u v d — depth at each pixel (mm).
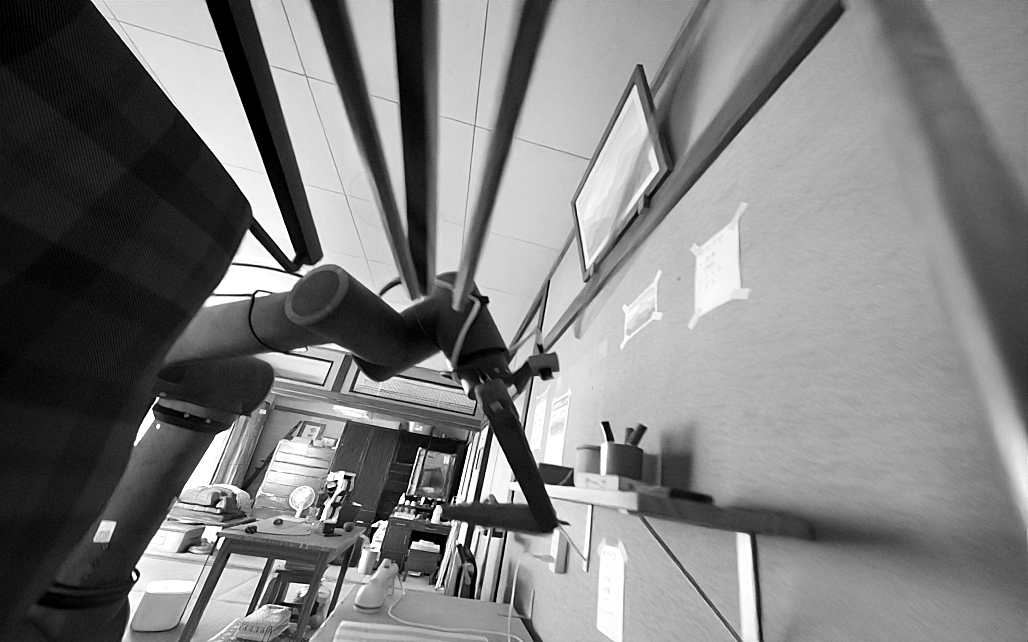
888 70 153
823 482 364
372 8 1090
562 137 1379
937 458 285
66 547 141
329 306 384
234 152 1722
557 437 1279
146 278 148
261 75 191
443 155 1544
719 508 348
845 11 485
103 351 141
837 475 353
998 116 300
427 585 4096
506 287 2473
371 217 2008
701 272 661
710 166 725
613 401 900
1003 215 111
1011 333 100
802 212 473
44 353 126
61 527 136
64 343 130
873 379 343
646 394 750
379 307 440
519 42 102
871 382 344
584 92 1215
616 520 744
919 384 307
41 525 128
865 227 386
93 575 532
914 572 281
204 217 168
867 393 345
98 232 133
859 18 176
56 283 125
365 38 1169
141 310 149
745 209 586
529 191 1652
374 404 4366
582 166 1484
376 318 434
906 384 316
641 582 612
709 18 902
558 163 1489
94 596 528
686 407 610
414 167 210
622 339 940
